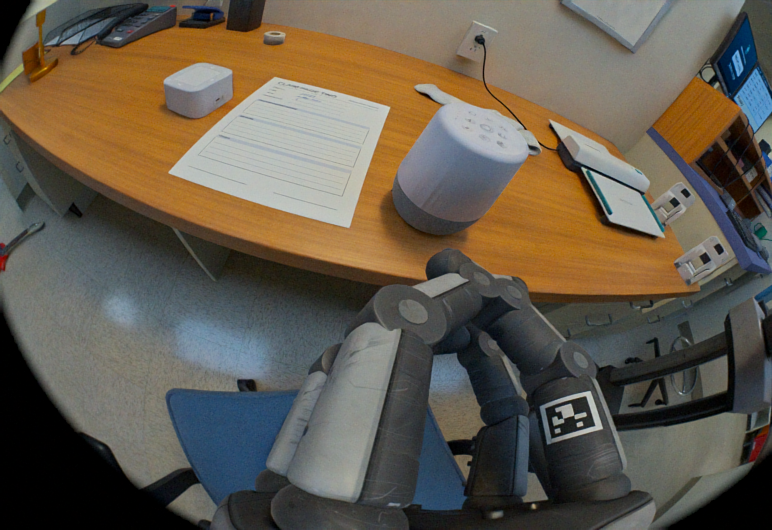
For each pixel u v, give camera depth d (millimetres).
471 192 226
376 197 304
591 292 318
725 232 492
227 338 591
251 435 198
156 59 316
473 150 201
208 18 478
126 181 172
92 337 265
